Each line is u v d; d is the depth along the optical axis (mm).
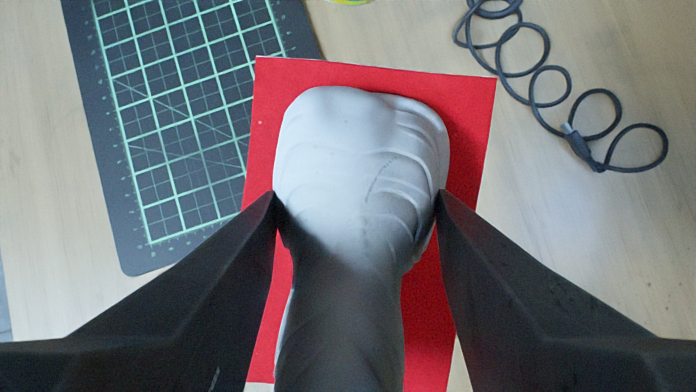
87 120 374
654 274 324
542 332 73
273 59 132
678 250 325
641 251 327
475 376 102
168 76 375
